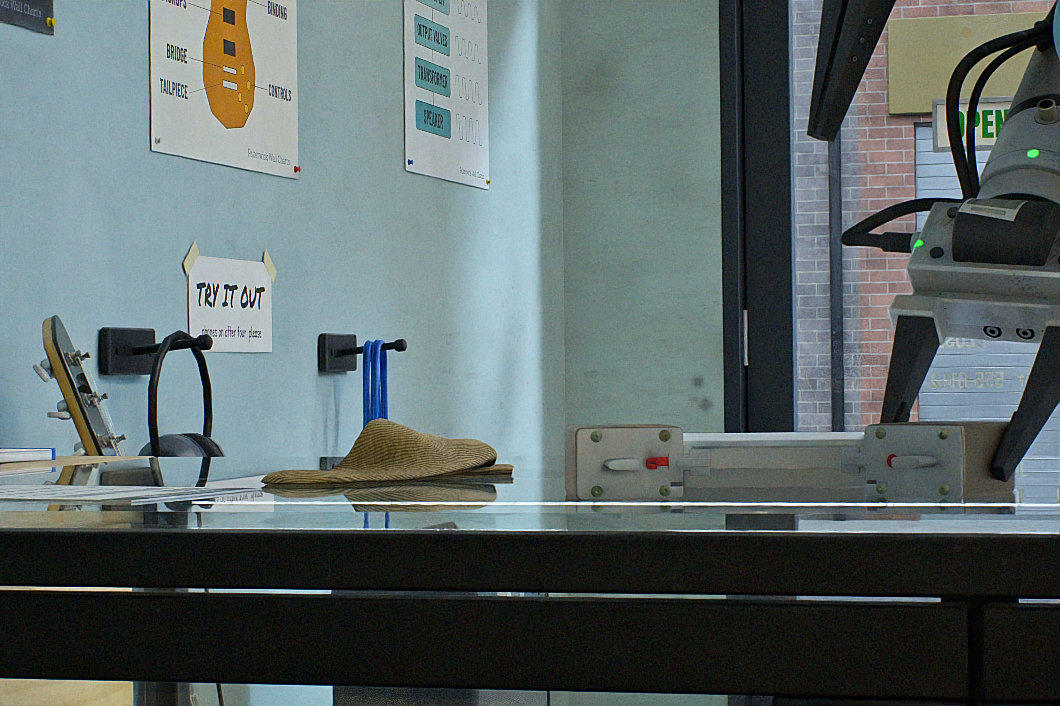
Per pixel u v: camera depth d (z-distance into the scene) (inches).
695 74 174.32
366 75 134.70
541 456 170.03
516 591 36.50
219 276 113.59
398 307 139.63
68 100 98.68
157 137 106.74
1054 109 43.91
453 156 150.15
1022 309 42.23
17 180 94.28
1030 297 42.22
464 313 152.37
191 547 37.79
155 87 106.78
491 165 158.74
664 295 174.86
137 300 104.92
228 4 115.07
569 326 176.63
